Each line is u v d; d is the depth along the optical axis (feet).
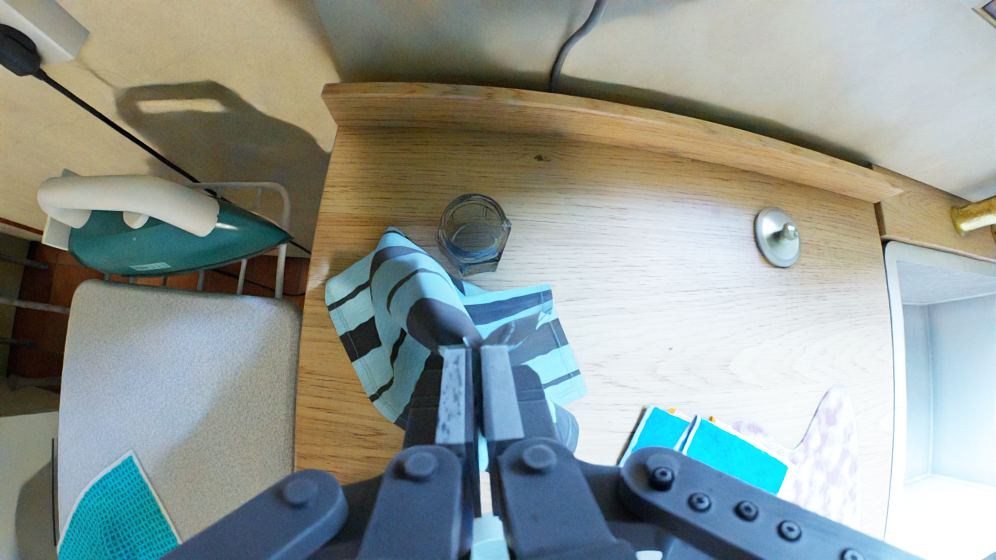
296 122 1.373
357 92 0.929
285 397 1.007
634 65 0.992
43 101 0.937
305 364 0.939
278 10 0.803
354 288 0.961
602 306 1.043
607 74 1.047
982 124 0.800
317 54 0.999
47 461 2.330
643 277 1.071
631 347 1.029
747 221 1.146
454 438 0.203
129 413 0.924
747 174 1.184
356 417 0.927
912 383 2.070
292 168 1.791
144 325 0.989
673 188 1.138
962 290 1.674
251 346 1.024
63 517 0.797
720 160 1.144
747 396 1.031
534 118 1.031
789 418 1.029
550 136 1.122
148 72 0.938
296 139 1.507
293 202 2.279
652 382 1.015
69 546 0.771
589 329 1.028
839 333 1.106
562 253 1.062
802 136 1.177
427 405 0.253
